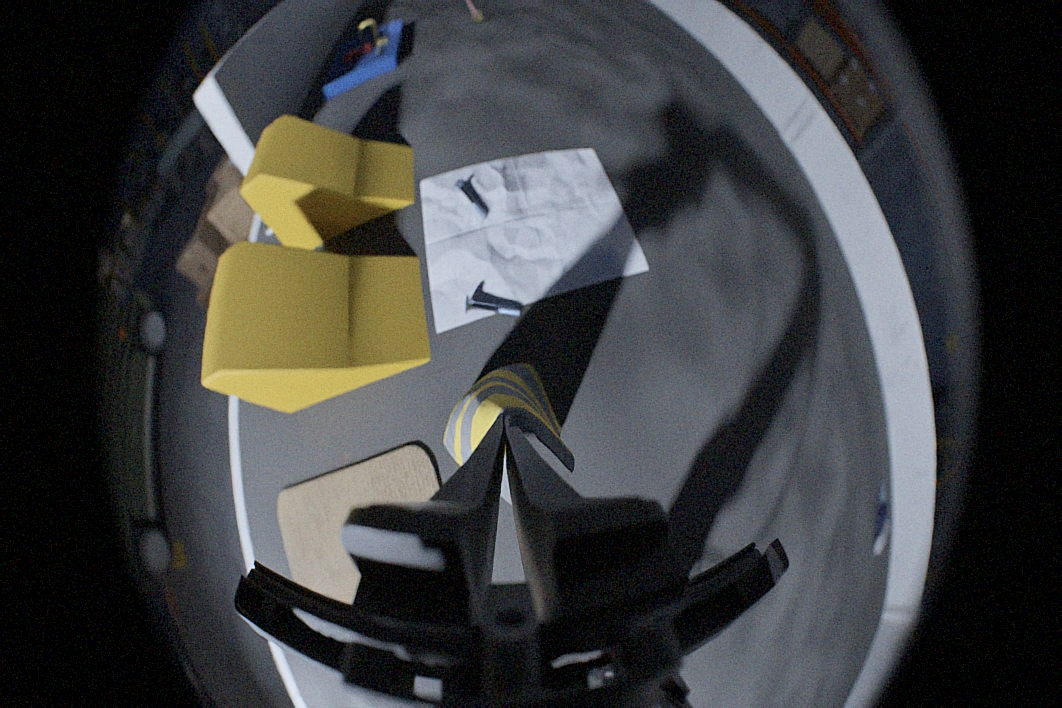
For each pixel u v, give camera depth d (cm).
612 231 34.6
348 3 55.2
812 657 18.3
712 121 52.4
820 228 53.6
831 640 18.8
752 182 47.4
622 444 27.5
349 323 22.6
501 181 34.6
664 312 32.4
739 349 32.9
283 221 22.1
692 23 86.0
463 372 27.4
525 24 54.5
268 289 15.8
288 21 23.4
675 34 79.2
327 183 23.4
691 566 24.4
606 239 34.1
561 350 29.3
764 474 28.4
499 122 38.4
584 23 60.6
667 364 30.6
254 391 15.3
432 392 26.5
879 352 44.7
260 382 14.8
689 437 28.6
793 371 34.1
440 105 38.7
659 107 48.0
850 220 49.6
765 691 17.6
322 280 21.0
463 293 29.6
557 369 28.7
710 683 19.4
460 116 38.1
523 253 31.9
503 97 40.8
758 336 34.3
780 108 64.8
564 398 28.0
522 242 32.3
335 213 26.5
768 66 60.0
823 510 27.8
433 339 27.9
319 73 43.0
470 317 29.0
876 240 38.9
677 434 28.5
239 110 16.8
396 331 25.7
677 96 52.4
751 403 31.0
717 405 30.1
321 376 19.5
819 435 31.7
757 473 28.4
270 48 21.0
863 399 38.0
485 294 29.9
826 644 18.7
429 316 28.5
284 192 19.4
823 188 58.7
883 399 42.0
